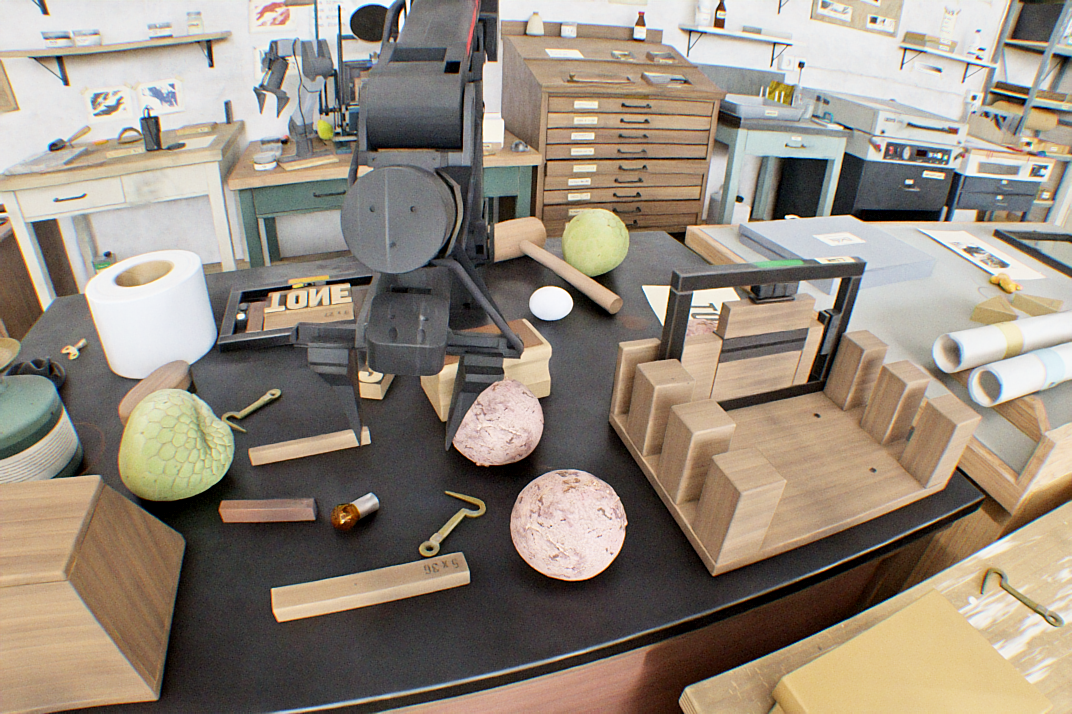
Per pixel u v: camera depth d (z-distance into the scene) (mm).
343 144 2156
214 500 498
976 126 3399
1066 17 2968
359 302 796
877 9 2978
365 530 487
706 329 654
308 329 423
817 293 941
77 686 305
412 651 395
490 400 529
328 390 651
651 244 1071
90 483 311
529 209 2333
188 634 380
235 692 348
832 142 2661
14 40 1858
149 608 352
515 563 469
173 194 1898
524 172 2245
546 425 621
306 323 428
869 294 956
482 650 400
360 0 2256
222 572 433
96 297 597
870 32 3065
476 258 776
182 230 2504
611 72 2306
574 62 2319
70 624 276
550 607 435
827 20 2933
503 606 434
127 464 441
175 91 2179
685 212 2634
